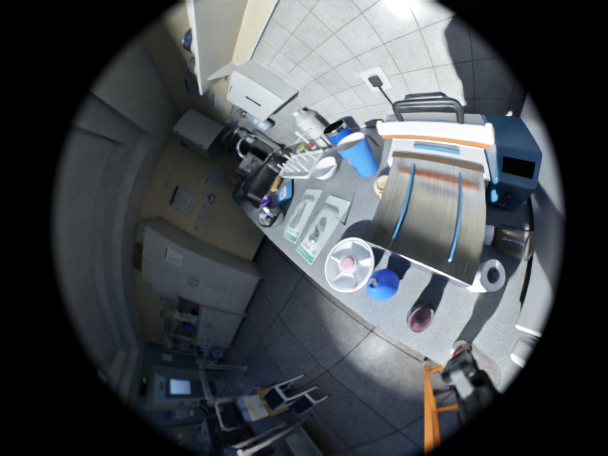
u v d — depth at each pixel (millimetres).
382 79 197
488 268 56
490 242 75
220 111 740
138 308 900
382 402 286
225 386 1425
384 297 171
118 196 475
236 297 1854
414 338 132
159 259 1023
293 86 390
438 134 114
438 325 112
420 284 182
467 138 71
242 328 1982
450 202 136
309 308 1344
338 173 475
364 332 854
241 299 1913
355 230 344
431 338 107
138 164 602
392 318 189
